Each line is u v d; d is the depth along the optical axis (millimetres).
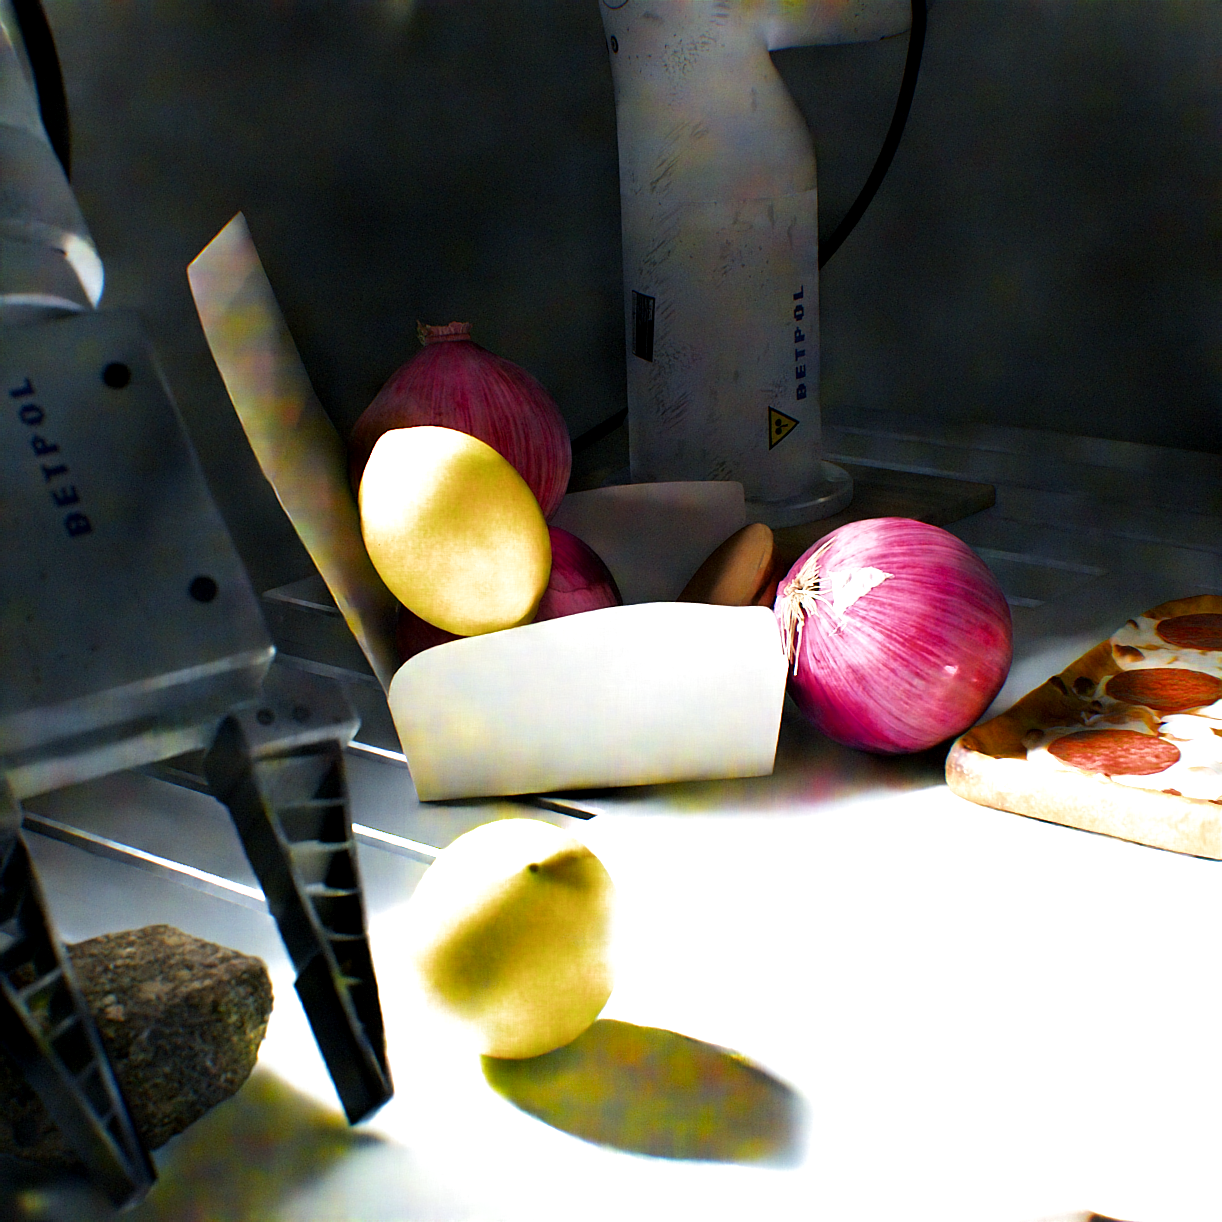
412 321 1632
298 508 862
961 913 760
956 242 1640
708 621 849
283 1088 667
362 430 949
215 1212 605
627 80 1146
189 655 494
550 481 953
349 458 958
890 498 1219
